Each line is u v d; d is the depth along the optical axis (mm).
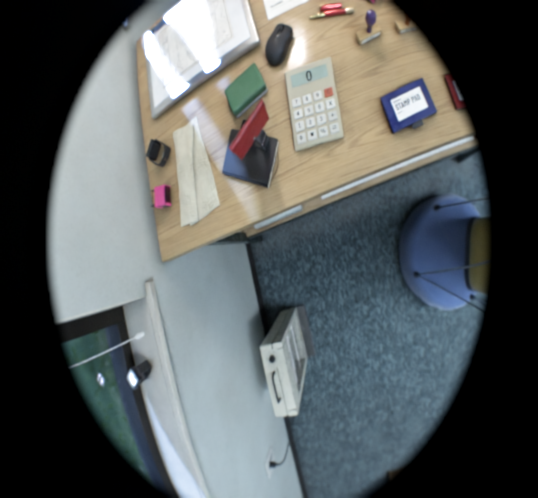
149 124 660
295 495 1190
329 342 1350
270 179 532
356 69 467
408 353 1200
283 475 1113
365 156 465
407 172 948
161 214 641
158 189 608
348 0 467
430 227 1015
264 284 1483
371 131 460
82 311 391
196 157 600
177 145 609
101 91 536
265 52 514
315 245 1375
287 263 1432
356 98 469
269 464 978
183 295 732
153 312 568
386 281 1245
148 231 640
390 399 1228
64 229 384
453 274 977
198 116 599
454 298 973
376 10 446
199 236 598
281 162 525
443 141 411
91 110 495
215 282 954
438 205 975
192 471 539
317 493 1362
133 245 572
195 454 582
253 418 977
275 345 924
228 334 957
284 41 490
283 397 916
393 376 1226
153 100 630
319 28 492
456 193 1111
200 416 654
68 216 399
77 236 415
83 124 465
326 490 1342
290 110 503
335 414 1334
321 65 467
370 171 464
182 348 663
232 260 1175
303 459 1398
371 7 449
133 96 678
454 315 1114
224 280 1038
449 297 982
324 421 1356
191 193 594
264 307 1484
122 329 589
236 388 907
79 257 411
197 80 578
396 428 1209
